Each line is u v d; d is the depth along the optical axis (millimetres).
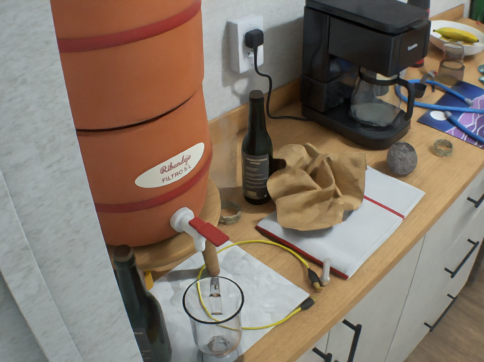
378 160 1094
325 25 1049
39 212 331
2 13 251
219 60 1080
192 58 574
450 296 1568
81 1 465
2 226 298
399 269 981
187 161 627
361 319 943
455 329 1733
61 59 497
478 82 1412
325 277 807
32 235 334
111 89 520
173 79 556
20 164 304
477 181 1197
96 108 532
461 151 1114
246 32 1049
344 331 900
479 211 1385
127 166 585
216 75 1093
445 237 1172
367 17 960
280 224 915
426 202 973
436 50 1608
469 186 1148
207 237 616
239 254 882
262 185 954
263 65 1188
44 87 295
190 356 712
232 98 1162
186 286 825
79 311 398
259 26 1071
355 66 1190
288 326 753
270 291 811
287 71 1262
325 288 811
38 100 295
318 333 745
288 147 1001
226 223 944
